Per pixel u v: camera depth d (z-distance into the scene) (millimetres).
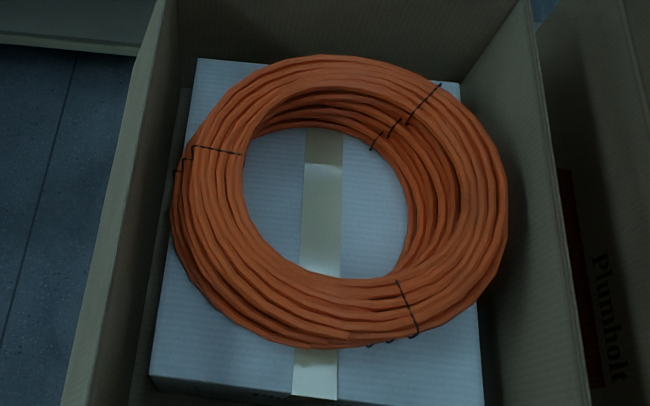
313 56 620
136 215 590
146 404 691
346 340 533
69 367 651
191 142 645
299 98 620
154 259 767
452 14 683
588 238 672
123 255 539
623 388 587
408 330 506
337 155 670
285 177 659
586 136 699
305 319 505
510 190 619
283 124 675
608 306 625
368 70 613
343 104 635
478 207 546
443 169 595
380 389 563
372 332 506
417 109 591
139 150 565
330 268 612
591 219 670
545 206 548
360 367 571
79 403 491
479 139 577
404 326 502
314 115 662
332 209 641
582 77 720
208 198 551
